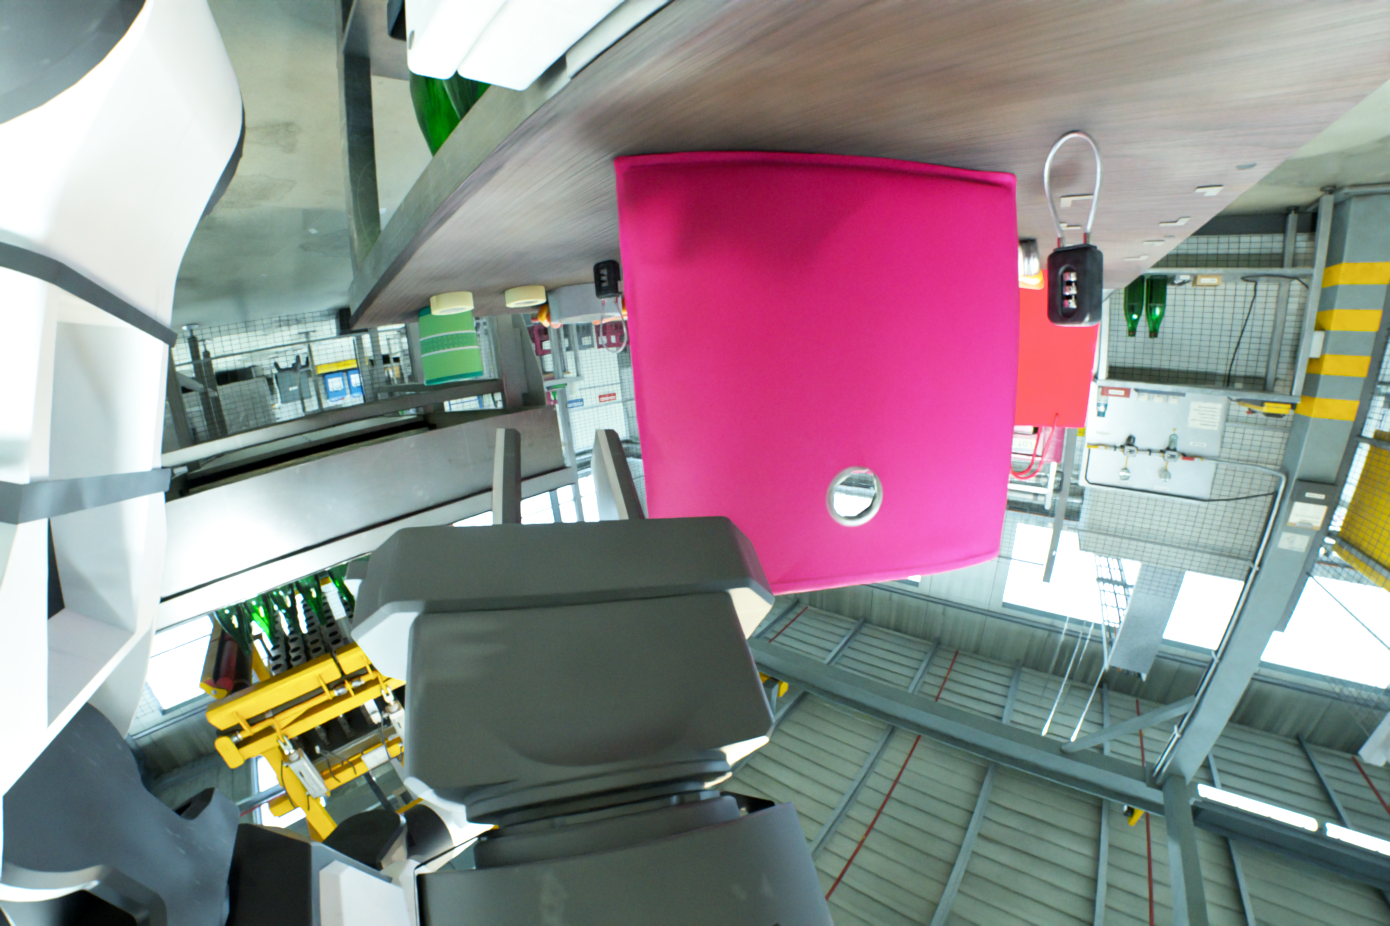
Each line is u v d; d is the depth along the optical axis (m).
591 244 0.396
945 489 0.282
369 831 0.411
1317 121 0.095
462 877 0.057
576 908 0.052
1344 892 1.835
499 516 0.129
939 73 0.131
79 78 0.058
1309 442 1.170
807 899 0.066
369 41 0.412
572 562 0.111
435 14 0.112
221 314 1.954
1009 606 6.012
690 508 0.281
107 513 0.137
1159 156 0.158
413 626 0.094
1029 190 0.243
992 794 4.134
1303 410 1.197
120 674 0.160
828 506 0.283
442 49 0.129
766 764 5.231
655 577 0.114
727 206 0.224
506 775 0.076
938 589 6.713
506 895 0.054
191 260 1.197
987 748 2.865
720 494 0.277
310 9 0.456
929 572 0.298
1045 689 5.433
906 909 3.168
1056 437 0.778
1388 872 1.672
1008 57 0.113
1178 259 1.530
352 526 1.065
